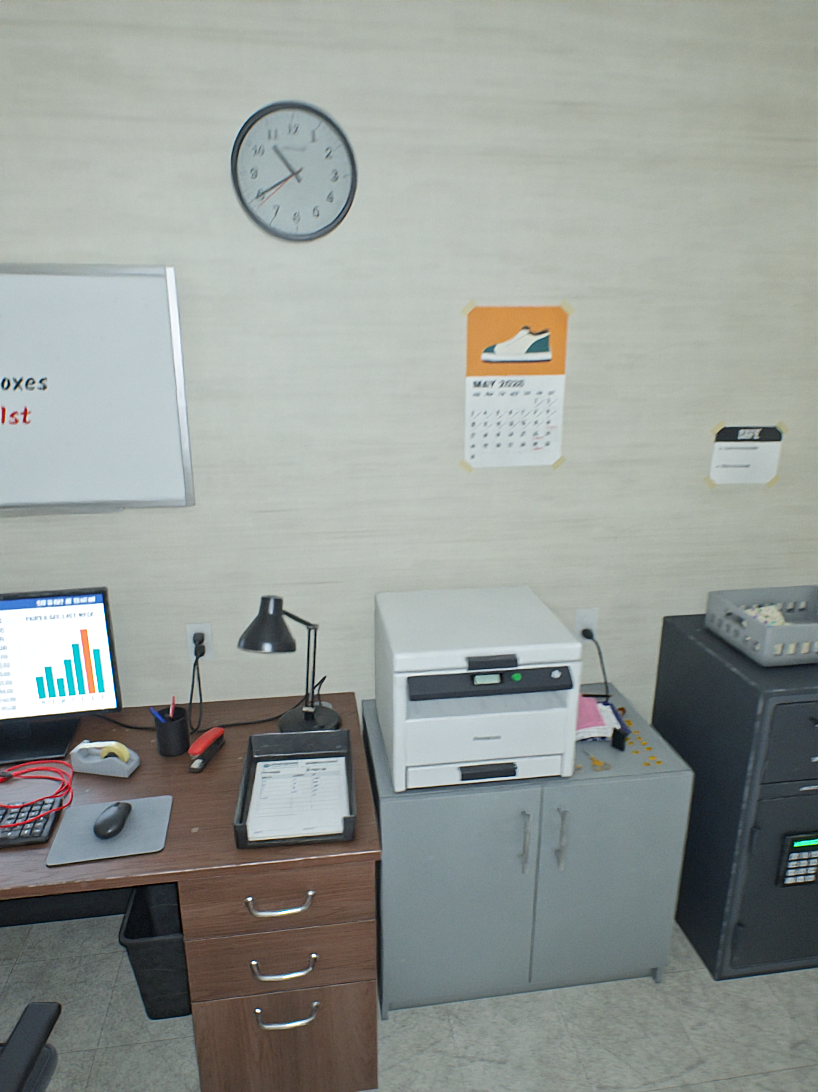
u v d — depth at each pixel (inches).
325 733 70.81
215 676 81.10
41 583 75.20
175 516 75.24
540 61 67.94
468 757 66.81
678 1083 68.30
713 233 74.99
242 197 65.98
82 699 72.14
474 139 69.04
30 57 62.02
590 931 74.18
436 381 75.19
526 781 68.96
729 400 80.62
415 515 79.08
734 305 77.54
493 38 66.80
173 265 68.35
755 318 78.31
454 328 73.89
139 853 57.39
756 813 73.03
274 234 67.28
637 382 78.43
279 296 70.53
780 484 84.60
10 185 64.53
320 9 64.13
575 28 67.57
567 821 69.66
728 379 79.88
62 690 71.44
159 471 73.14
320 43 64.89
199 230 67.82
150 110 64.45
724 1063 70.18
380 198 69.32
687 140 71.94
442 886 69.70
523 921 72.47
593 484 81.12
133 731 75.41
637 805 70.35
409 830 67.24
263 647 62.24
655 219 73.71
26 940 84.38
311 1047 63.90
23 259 66.36
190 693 81.25
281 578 78.91
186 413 71.75
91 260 67.21
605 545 83.54
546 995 77.41
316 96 66.05
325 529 78.04
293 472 75.73
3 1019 74.62
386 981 72.10
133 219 66.74
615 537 83.43
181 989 73.41
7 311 66.92
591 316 75.61
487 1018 74.79
